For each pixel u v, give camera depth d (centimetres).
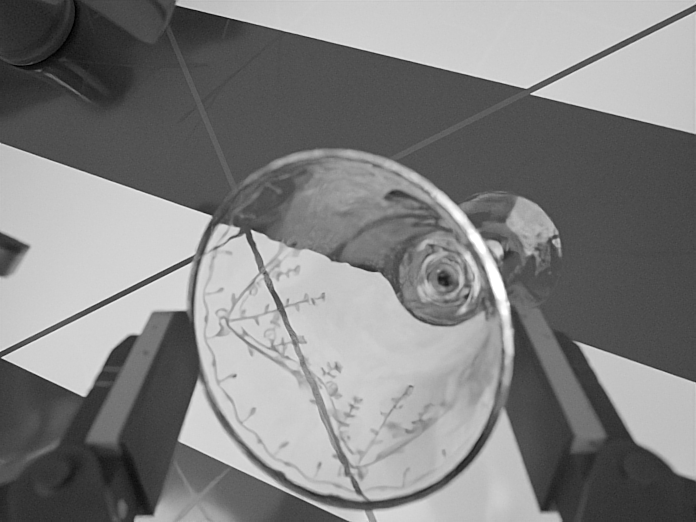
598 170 37.0
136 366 9.7
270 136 42.2
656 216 35.7
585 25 39.2
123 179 44.0
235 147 42.6
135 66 45.9
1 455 41.2
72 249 43.6
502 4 40.7
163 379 10.0
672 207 35.6
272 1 44.6
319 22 43.4
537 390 9.5
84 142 45.4
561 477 8.9
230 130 43.0
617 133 37.2
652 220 35.7
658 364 34.0
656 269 35.1
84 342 41.8
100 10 11.6
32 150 46.2
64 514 7.1
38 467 7.7
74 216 44.2
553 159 37.7
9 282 44.1
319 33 43.2
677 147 36.3
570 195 37.0
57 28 46.6
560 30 39.5
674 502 7.2
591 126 37.7
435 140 39.6
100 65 46.6
